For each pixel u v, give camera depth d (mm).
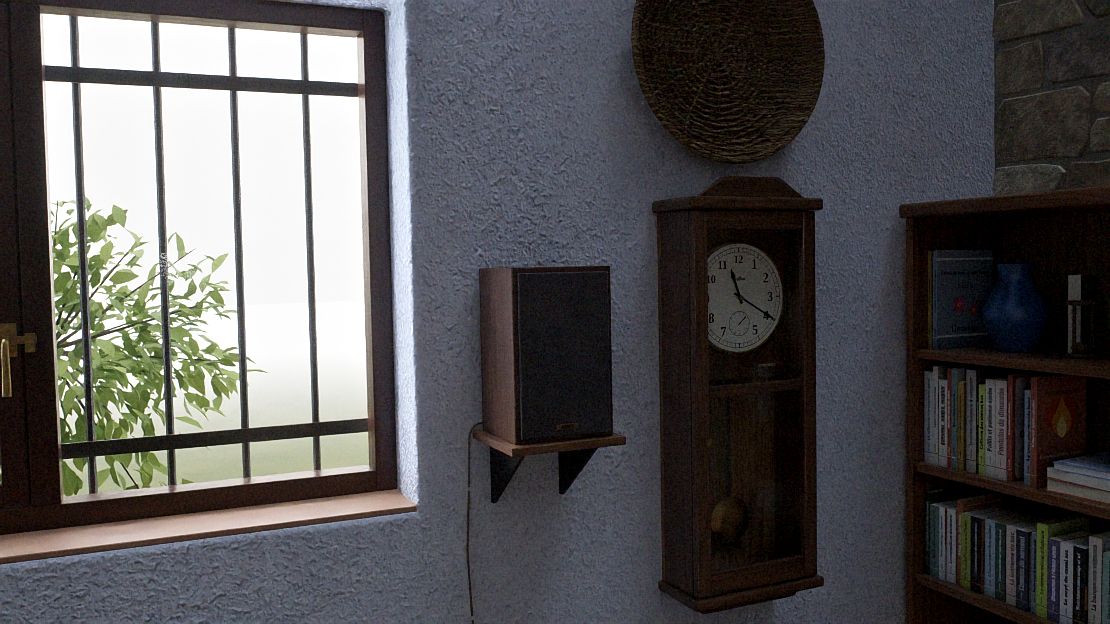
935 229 2272
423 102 1775
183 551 1624
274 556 1689
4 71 1617
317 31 1868
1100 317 2112
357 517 1751
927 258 2264
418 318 1786
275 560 1690
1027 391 2010
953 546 2213
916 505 2276
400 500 1840
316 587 1722
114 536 1622
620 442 1731
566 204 1906
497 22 1831
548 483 1910
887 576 2301
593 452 1775
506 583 1879
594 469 1953
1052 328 2226
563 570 1931
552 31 1880
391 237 1904
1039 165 2273
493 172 1838
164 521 1715
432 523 1811
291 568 1702
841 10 2183
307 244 1951
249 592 1673
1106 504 1850
